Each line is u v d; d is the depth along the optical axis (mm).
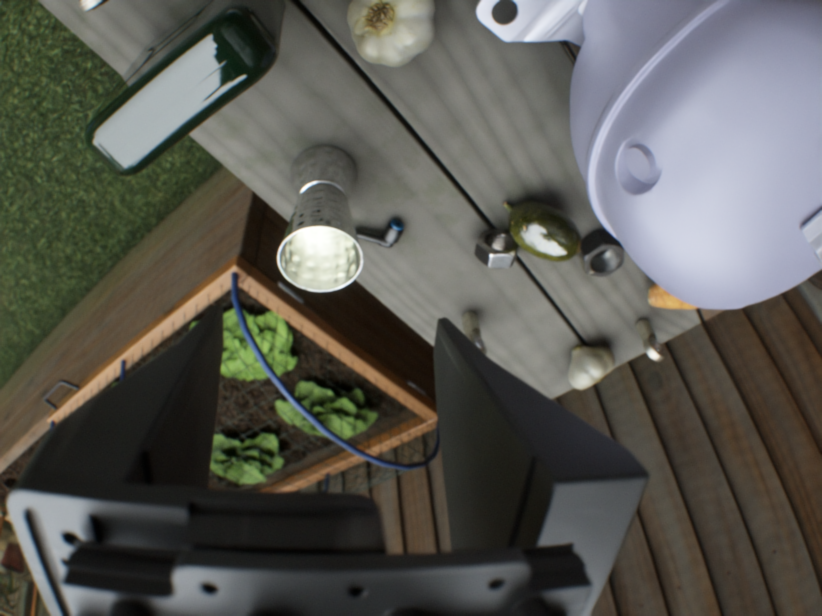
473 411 132
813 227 215
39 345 1597
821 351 906
